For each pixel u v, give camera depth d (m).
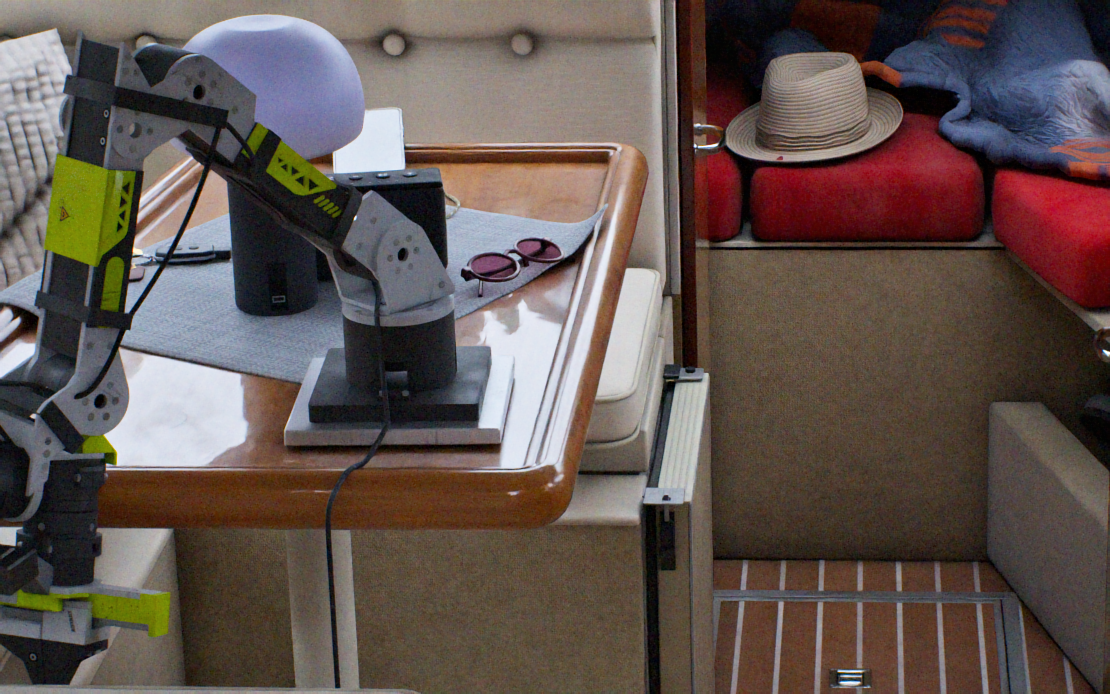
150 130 2.312
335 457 2.509
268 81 2.727
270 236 2.818
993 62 4.535
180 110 2.322
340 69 2.771
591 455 3.475
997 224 4.368
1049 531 4.263
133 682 3.223
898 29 4.755
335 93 2.758
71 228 2.325
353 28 3.755
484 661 3.436
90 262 2.308
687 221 3.902
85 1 3.761
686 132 3.862
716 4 4.956
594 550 3.378
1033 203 4.233
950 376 4.473
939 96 4.719
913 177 4.374
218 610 3.444
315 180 2.436
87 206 2.311
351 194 2.466
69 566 2.350
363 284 2.583
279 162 2.407
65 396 2.311
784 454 4.538
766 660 4.274
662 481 3.431
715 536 4.592
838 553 4.584
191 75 2.327
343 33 3.762
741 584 4.518
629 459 3.473
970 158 4.427
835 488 4.549
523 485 2.417
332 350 2.659
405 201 2.914
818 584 4.510
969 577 4.517
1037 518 4.310
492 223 3.096
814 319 4.463
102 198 2.298
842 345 4.472
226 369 2.717
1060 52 4.493
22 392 2.321
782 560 4.596
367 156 3.286
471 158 3.315
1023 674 4.202
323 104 2.748
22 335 2.820
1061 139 4.376
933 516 4.550
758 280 4.450
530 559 3.389
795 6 4.811
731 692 4.182
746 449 4.541
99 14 3.767
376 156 3.285
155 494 2.442
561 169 3.280
